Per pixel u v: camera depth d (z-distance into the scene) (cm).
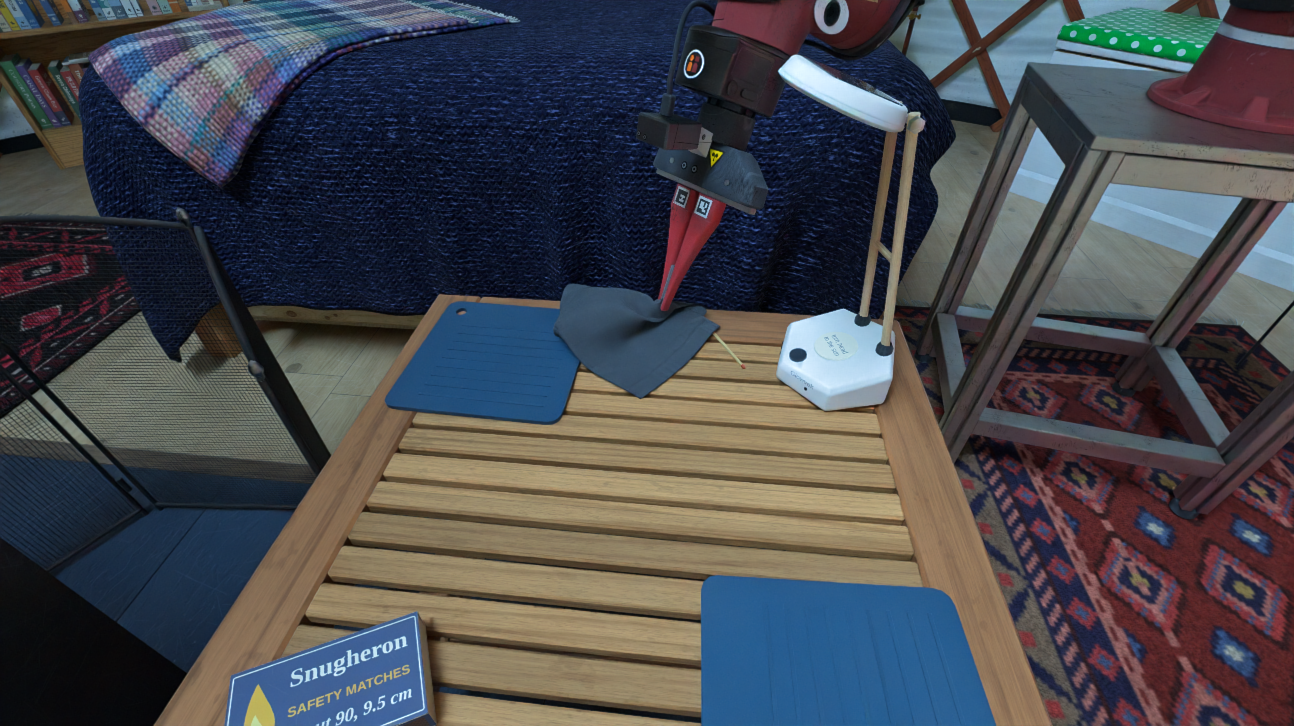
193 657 79.1
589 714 34.8
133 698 46.0
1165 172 64.7
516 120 88.5
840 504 46.3
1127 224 172.3
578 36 97.1
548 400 54.8
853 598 39.7
